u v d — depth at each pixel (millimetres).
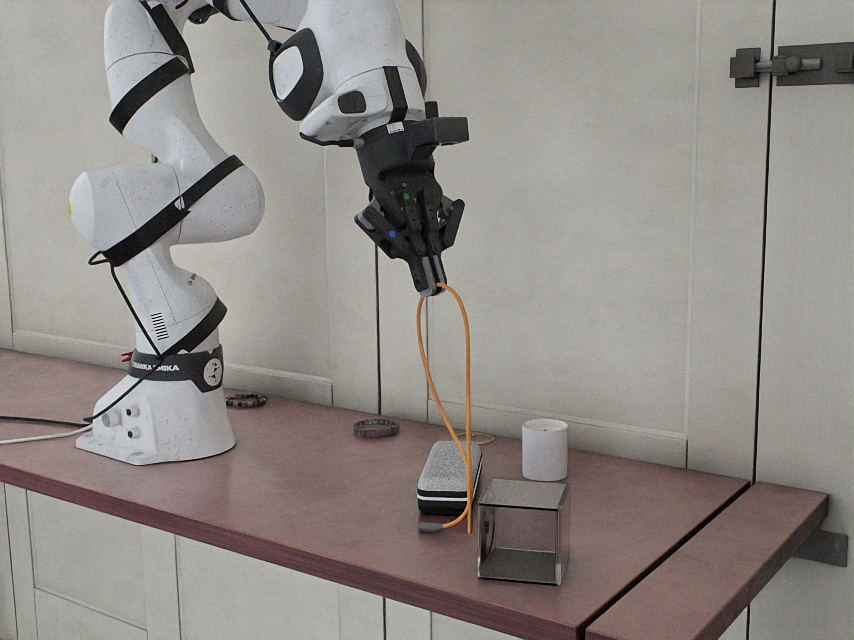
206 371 1383
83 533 2102
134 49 1372
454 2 1418
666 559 1034
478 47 1407
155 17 1384
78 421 1578
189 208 1343
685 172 1266
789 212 1195
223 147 1712
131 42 1374
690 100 1249
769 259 1216
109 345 1961
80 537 2110
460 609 966
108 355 1958
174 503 1215
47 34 1931
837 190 1161
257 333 1731
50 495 1323
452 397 1519
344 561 1044
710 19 1214
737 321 1250
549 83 1354
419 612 1609
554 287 1395
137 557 2011
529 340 1429
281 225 1664
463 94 1432
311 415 1591
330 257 1605
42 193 2012
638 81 1284
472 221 1454
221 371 1413
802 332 1207
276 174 1653
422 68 1186
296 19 1272
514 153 1399
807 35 1155
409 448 1415
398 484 1269
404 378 1557
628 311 1338
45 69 1950
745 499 1198
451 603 971
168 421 1368
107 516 2047
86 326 1995
